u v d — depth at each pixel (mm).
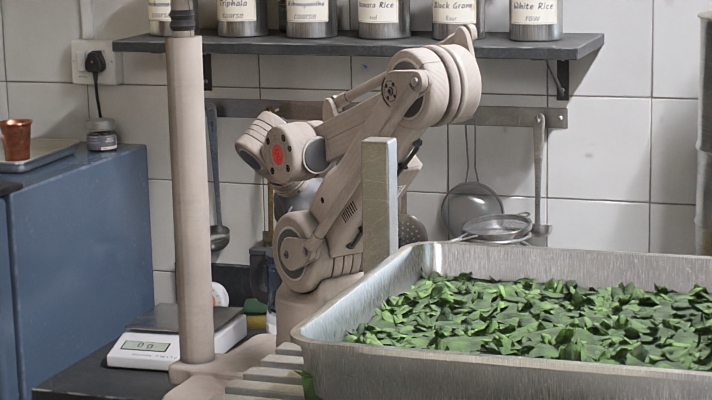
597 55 2938
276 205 2401
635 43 2910
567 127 2982
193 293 2227
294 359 1100
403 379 978
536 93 2993
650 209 2964
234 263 3285
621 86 2935
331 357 990
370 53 2815
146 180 3252
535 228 2996
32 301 2839
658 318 1096
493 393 960
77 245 2988
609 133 2960
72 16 3299
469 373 961
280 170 2212
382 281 1169
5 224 2741
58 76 3339
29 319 2832
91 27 3277
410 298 1166
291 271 2186
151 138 3292
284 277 2210
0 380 2765
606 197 2987
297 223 2162
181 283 2230
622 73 2929
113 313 3140
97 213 3058
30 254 2826
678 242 2957
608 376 931
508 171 3042
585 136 2977
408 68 1924
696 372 909
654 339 1052
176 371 2244
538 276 1224
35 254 2842
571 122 2981
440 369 967
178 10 2157
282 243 2184
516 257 1228
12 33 3356
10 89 3386
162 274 3349
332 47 2837
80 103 3334
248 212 3250
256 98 3194
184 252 2217
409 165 2041
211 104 3196
